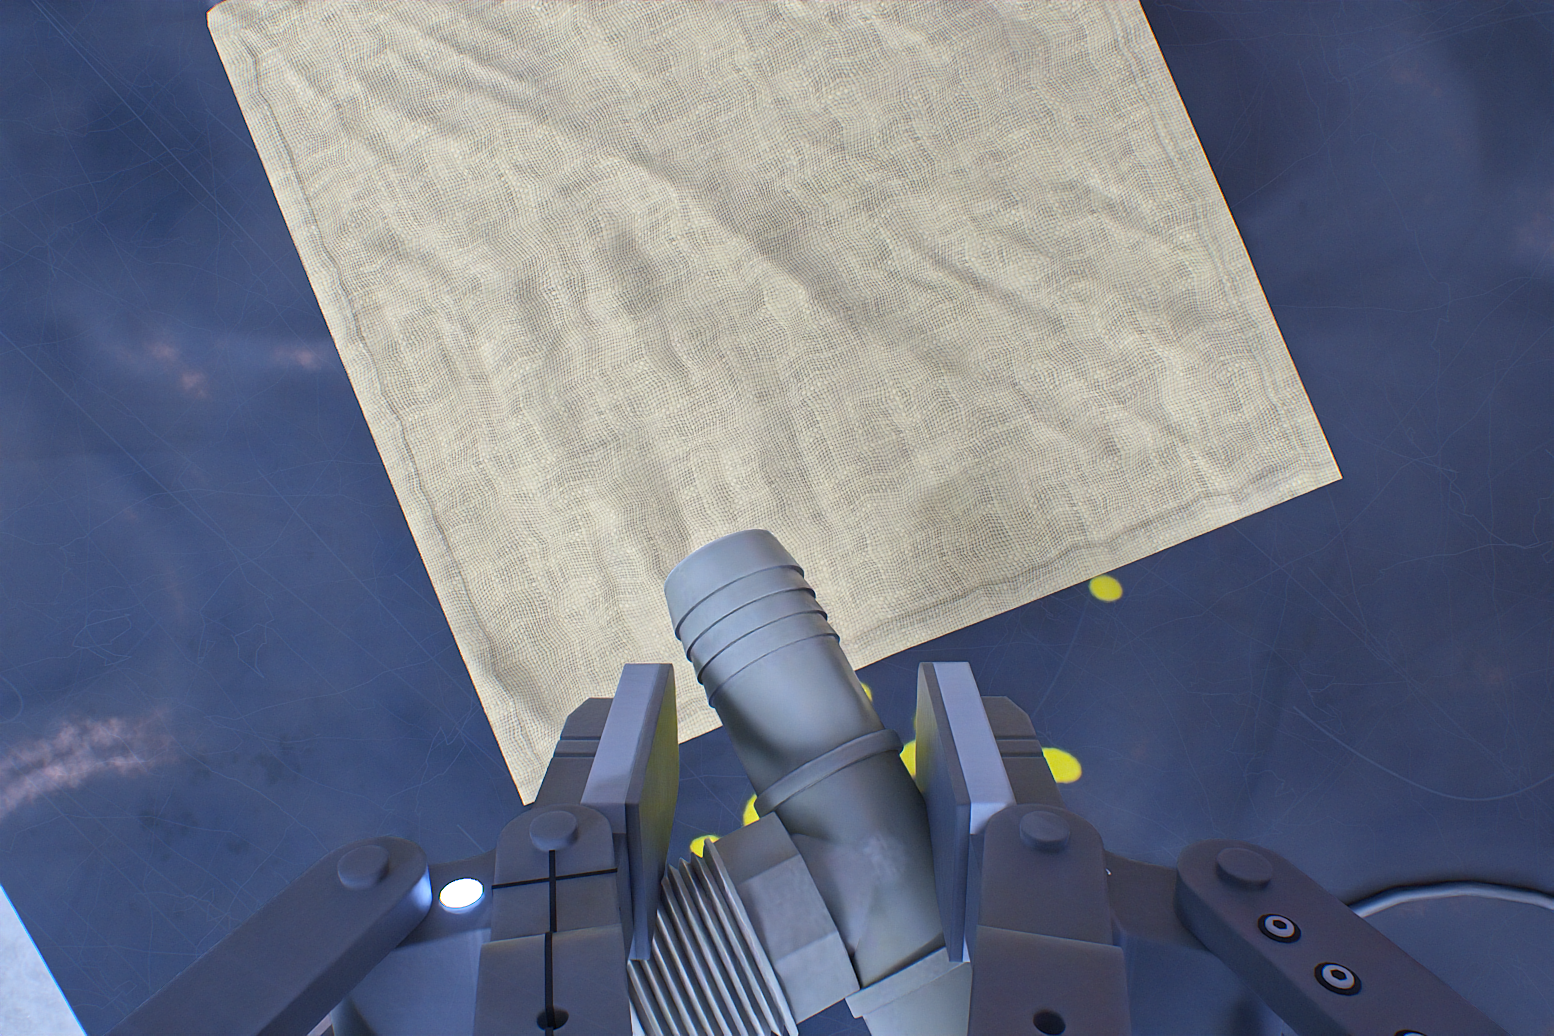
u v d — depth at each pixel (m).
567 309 0.253
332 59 0.255
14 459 0.261
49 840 0.261
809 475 0.251
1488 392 0.246
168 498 0.259
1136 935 0.101
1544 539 0.245
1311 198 0.247
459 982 0.105
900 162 0.249
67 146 0.259
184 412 0.259
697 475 0.252
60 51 0.259
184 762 0.259
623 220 0.252
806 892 0.131
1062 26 0.248
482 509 0.254
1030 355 0.249
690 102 0.251
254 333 0.258
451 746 0.257
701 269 0.252
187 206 0.258
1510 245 0.245
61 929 0.261
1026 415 0.249
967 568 0.250
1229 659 0.249
